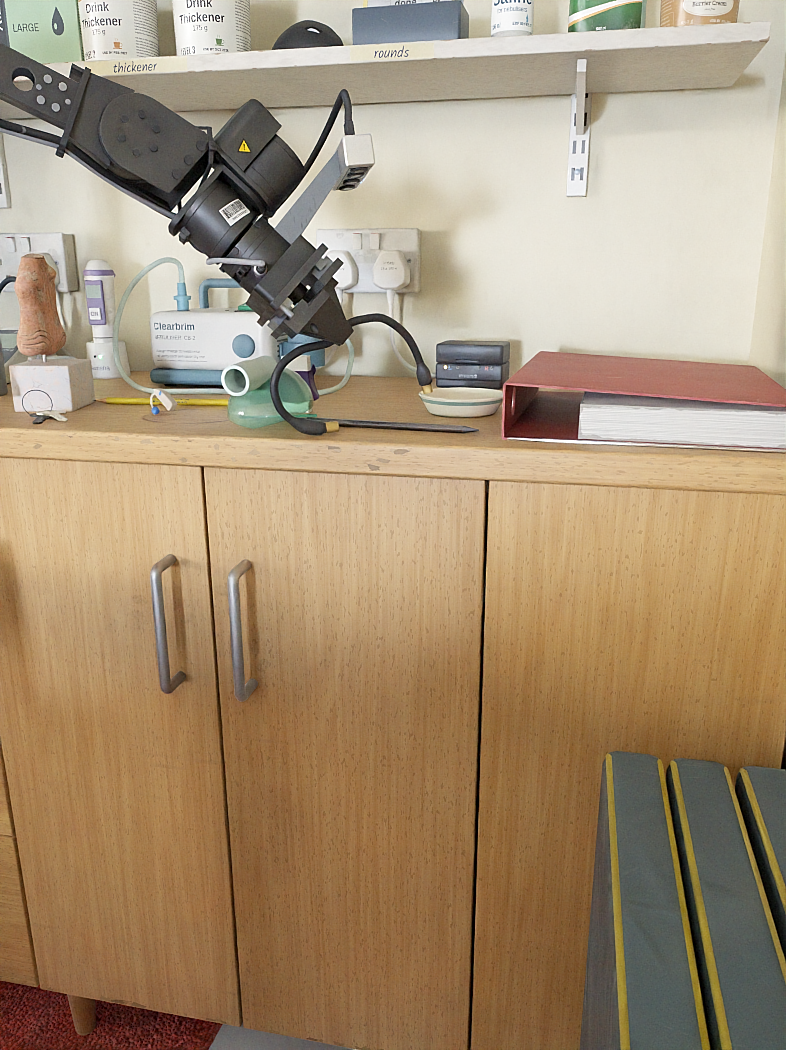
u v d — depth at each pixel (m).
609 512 0.731
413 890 0.890
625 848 0.583
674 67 0.923
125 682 0.892
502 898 0.871
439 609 0.791
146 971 1.007
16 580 0.883
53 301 0.926
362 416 0.876
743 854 0.577
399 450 0.737
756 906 0.530
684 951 0.496
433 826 0.862
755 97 1.032
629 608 0.752
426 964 0.915
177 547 0.831
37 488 0.846
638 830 0.601
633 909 0.527
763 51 1.017
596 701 0.785
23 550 0.871
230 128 0.678
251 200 0.708
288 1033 0.988
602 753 0.799
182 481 0.809
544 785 0.822
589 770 0.807
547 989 0.892
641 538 0.732
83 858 0.976
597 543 0.742
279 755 0.877
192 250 1.236
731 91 1.036
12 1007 1.190
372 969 0.933
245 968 0.972
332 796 0.878
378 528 0.780
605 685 0.779
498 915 0.878
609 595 0.753
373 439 0.756
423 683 0.817
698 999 0.464
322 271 0.706
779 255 0.982
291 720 0.861
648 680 0.768
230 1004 0.994
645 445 0.721
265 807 0.900
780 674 0.741
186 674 0.872
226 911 0.954
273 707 0.861
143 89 1.028
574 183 1.092
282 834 0.906
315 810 0.887
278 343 1.080
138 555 0.843
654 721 0.779
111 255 1.265
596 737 0.796
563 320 1.155
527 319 1.164
